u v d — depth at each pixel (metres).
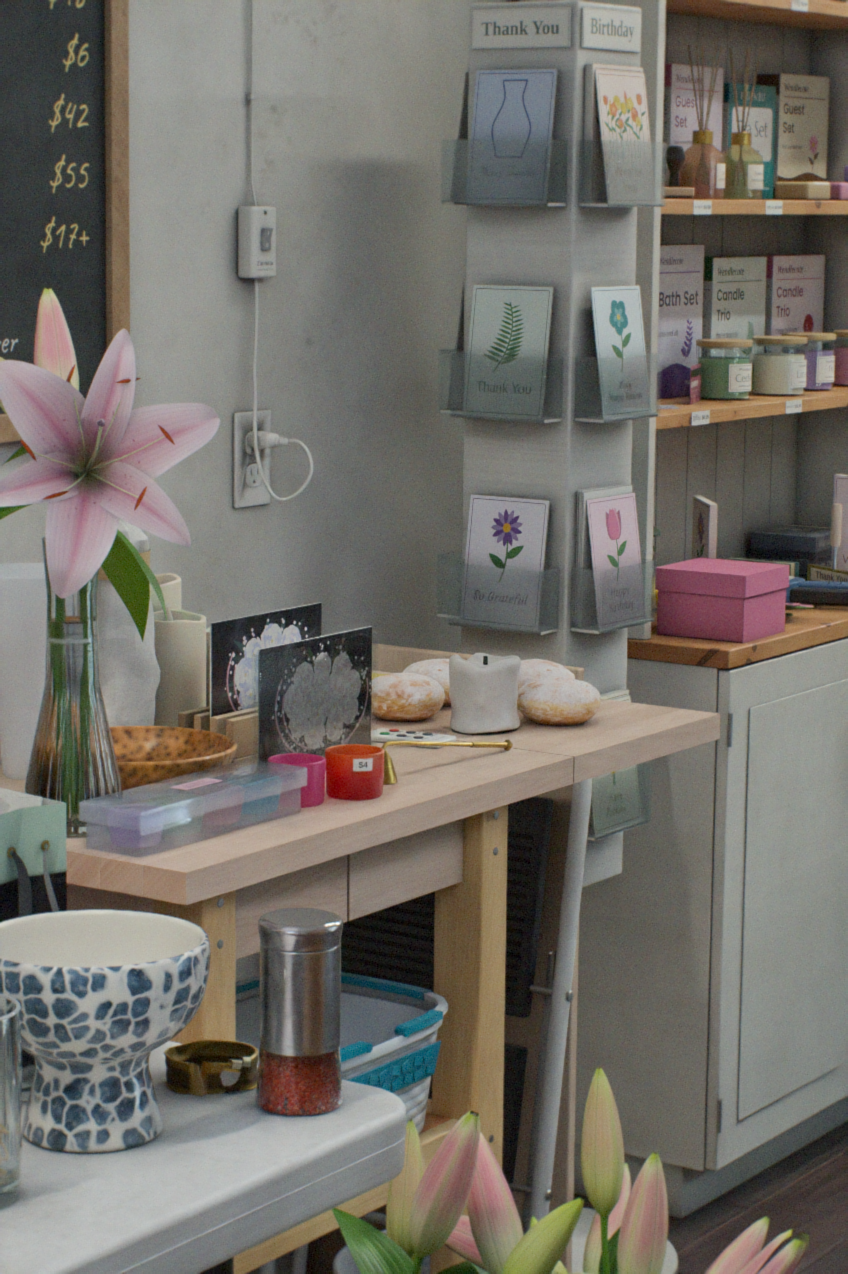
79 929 2.061
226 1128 2.019
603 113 3.468
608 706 3.078
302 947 2.028
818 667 4.009
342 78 3.557
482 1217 2.333
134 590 2.499
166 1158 1.955
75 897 2.453
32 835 2.110
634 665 3.869
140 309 3.277
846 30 4.498
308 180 3.519
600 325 3.511
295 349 3.529
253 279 3.446
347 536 3.658
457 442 3.849
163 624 2.812
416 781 2.672
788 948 4.008
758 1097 3.973
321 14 3.509
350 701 2.728
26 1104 2.067
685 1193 3.953
